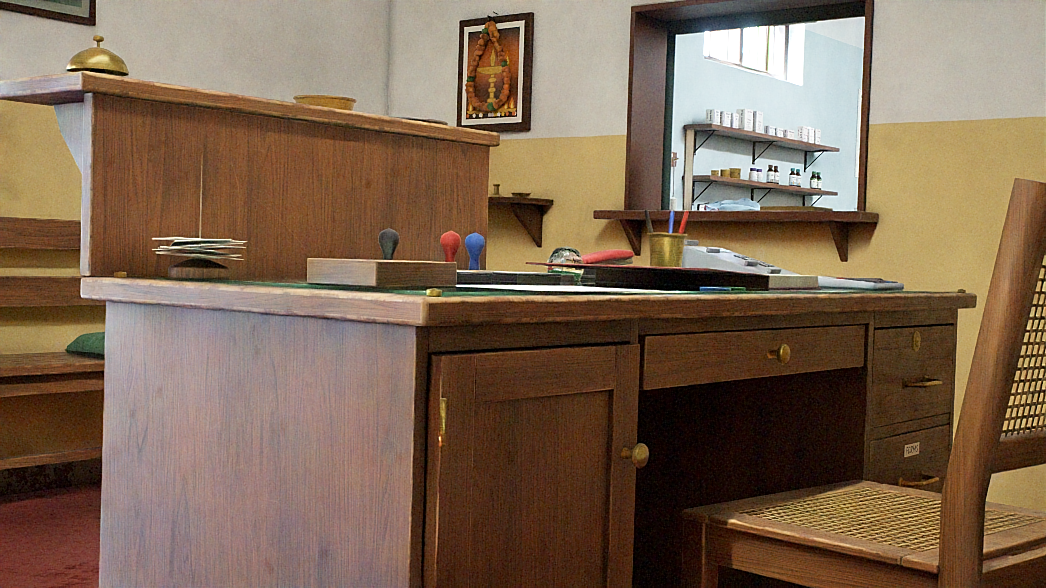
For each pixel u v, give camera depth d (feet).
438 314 4.359
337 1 16.686
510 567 4.831
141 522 5.408
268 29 15.823
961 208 12.602
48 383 12.379
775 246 13.853
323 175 6.546
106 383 5.563
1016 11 12.273
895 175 13.017
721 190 24.517
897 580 5.287
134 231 5.695
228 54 15.369
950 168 12.668
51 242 13.365
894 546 5.414
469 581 4.650
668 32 15.716
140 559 5.413
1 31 13.151
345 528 4.641
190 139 5.905
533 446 4.909
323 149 6.538
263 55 15.780
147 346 5.379
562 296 4.926
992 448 5.039
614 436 5.283
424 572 4.498
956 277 12.634
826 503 6.396
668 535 8.188
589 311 5.041
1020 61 12.250
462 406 4.536
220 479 5.083
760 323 6.336
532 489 4.915
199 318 5.162
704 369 5.937
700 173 23.893
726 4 14.339
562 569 5.088
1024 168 12.229
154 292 5.239
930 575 5.181
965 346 12.582
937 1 12.746
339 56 16.753
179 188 5.869
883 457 7.574
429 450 4.482
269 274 6.299
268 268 6.293
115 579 5.524
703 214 13.916
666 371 5.683
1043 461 5.459
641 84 15.090
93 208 5.532
